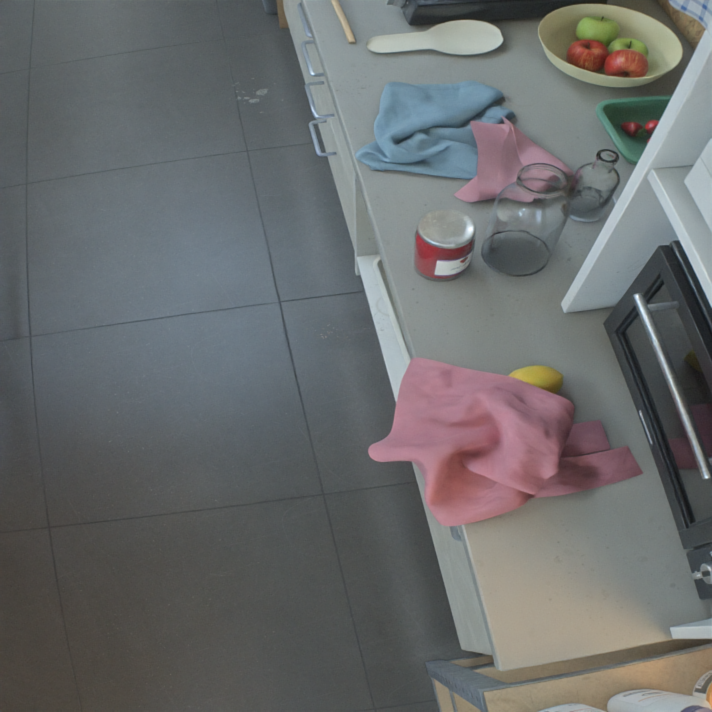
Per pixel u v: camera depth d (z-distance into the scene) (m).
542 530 1.030
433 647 1.806
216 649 1.809
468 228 1.077
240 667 1.792
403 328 1.169
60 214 2.298
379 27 1.398
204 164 2.359
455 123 1.265
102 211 2.298
